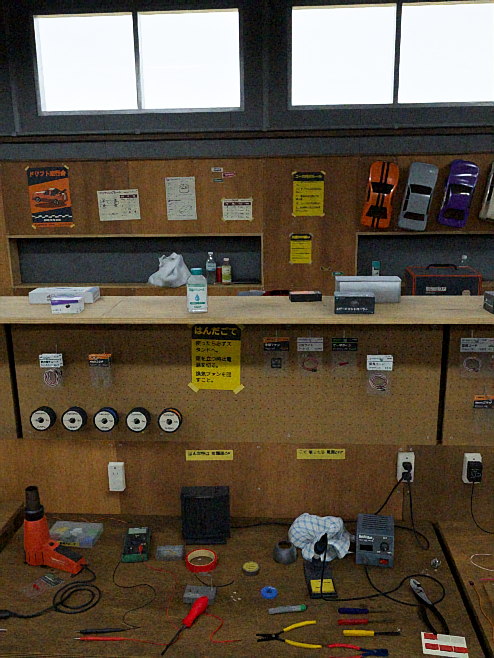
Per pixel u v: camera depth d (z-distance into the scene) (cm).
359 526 180.9
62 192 450.9
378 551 176.0
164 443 199.0
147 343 191.1
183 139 450.6
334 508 200.6
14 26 439.3
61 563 176.4
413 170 424.6
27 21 437.9
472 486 191.4
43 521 178.1
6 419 200.6
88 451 201.5
